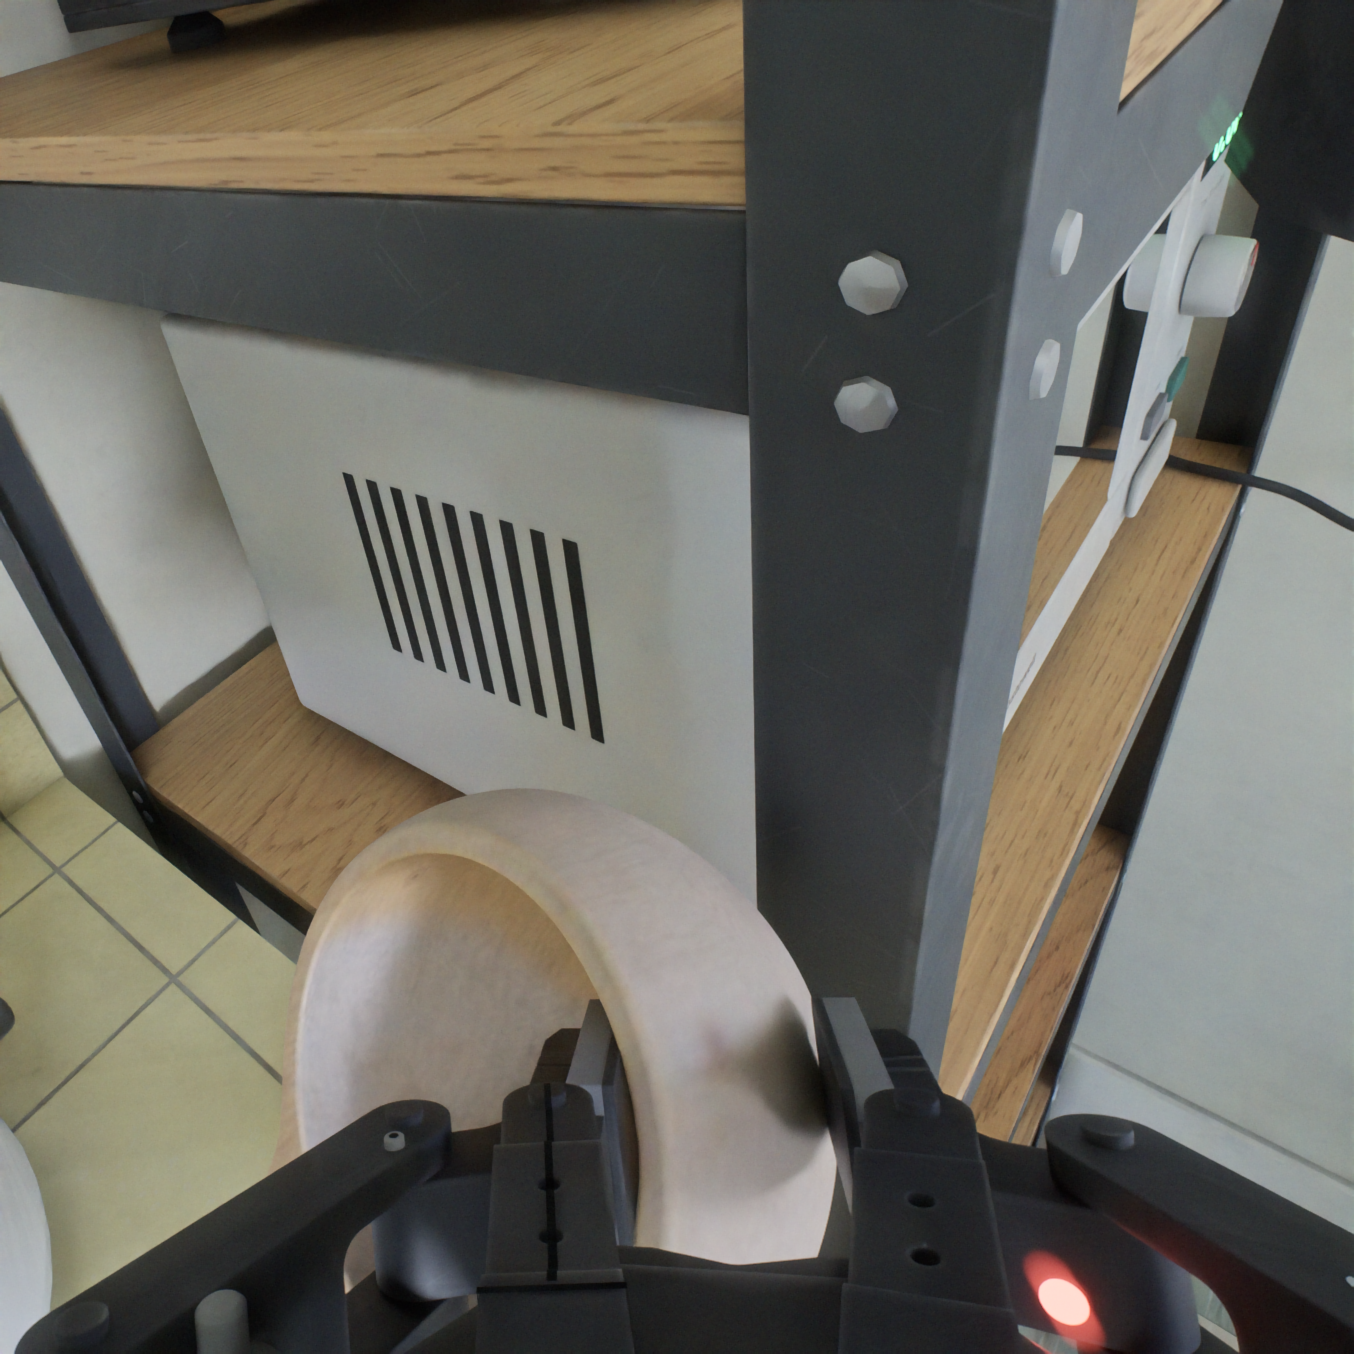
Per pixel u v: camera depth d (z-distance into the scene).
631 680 0.357
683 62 0.171
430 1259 0.123
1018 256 0.117
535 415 0.316
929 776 0.169
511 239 0.170
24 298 0.504
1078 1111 1.078
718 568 0.299
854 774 0.181
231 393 0.438
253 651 0.683
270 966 0.447
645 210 0.150
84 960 0.470
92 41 0.495
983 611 0.153
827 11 0.116
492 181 0.167
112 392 0.554
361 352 0.365
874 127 0.119
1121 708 0.480
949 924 0.213
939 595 0.149
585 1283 0.082
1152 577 0.547
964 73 0.110
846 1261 0.096
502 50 0.221
